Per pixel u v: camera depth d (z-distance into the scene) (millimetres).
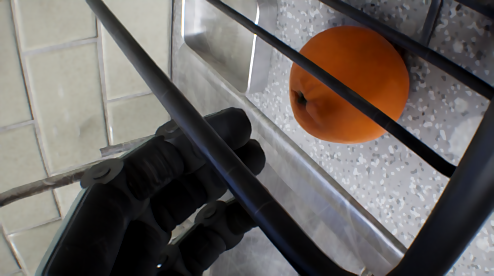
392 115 168
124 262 108
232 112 126
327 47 169
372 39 166
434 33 166
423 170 191
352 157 233
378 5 187
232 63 313
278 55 268
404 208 207
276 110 287
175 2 385
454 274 187
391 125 108
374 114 112
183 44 389
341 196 245
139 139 355
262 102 299
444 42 163
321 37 175
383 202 220
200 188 137
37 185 333
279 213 77
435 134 180
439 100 173
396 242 216
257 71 275
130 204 111
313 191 270
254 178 85
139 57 122
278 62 270
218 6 168
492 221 162
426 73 175
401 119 195
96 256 90
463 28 153
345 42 166
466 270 180
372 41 165
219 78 340
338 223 256
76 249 87
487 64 148
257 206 79
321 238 578
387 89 161
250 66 270
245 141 128
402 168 202
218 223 142
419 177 194
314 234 587
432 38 167
